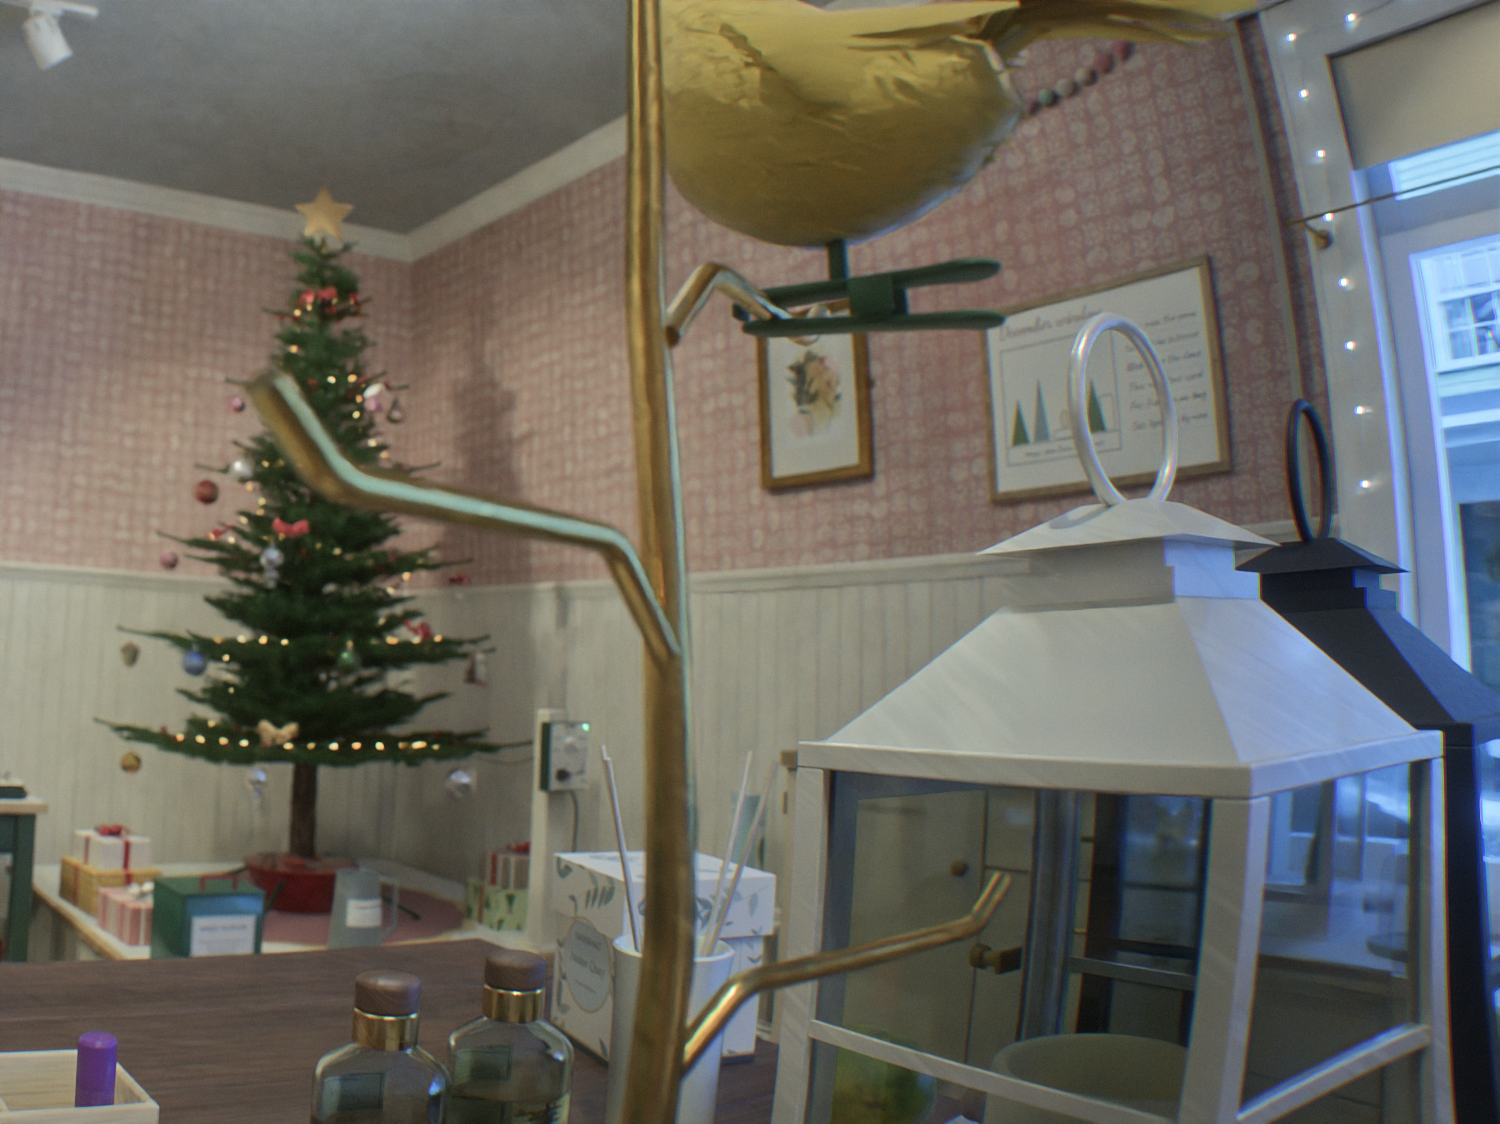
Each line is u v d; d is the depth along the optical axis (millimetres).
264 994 877
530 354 3973
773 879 721
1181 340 1896
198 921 2569
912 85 207
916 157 211
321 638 3073
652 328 196
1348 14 1534
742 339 3069
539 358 3923
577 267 3775
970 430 2376
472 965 977
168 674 4190
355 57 3299
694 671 3100
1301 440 1628
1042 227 2227
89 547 4157
